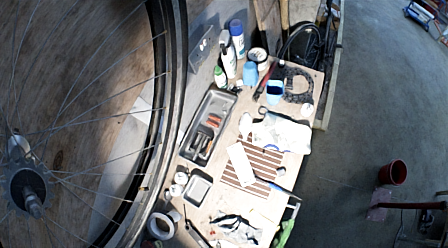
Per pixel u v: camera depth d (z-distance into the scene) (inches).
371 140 61.07
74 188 7.83
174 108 13.21
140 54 12.21
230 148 25.45
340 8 88.55
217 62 28.63
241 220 21.71
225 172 24.17
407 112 65.28
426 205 27.89
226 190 23.30
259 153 25.13
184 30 10.60
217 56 27.78
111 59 9.51
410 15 92.51
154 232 18.59
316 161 59.00
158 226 20.88
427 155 56.88
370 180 55.33
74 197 7.74
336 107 66.47
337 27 79.19
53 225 4.88
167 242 19.98
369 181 55.22
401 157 57.70
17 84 2.56
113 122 11.55
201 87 26.54
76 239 7.02
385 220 48.70
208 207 22.36
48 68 4.64
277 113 27.44
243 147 25.48
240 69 30.60
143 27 11.22
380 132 62.15
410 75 73.62
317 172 57.56
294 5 47.73
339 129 63.11
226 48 24.14
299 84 29.34
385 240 45.34
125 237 9.77
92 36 7.12
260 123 26.07
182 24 10.18
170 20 9.17
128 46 10.61
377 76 72.45
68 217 6.73
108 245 11.92
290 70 30.42
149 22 10.93
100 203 11.34
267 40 39.80
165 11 8.55
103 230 11.45
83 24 6.02
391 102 67.23
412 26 93.40
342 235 48.44
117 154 13.35
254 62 28.20
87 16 6.03
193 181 23.36
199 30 19.15
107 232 10.83
